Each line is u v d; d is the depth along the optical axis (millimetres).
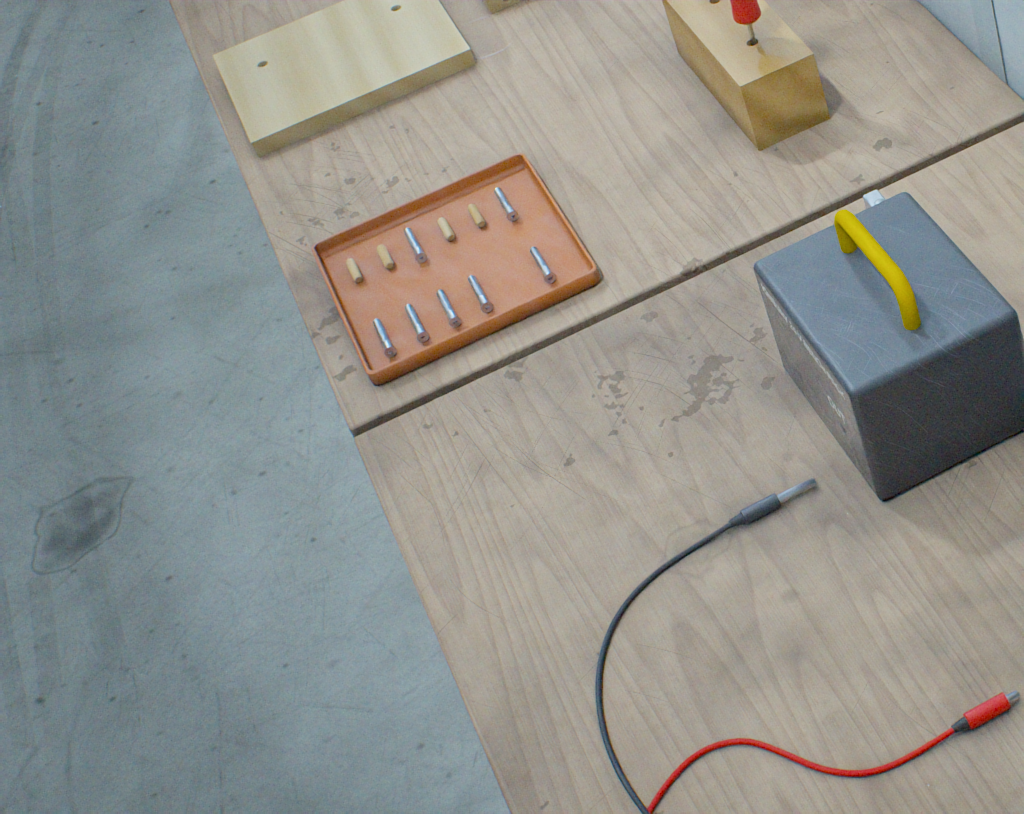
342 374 1585
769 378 1485
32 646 2671
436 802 2348
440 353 1572
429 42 1904
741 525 1379
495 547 1409
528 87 1845
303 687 2523
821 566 1336
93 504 2863
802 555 1347
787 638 1296
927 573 1314
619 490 1427
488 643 1342
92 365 3108
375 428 1529
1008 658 1249
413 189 1758
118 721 2541
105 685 2592
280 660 2565
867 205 1584
